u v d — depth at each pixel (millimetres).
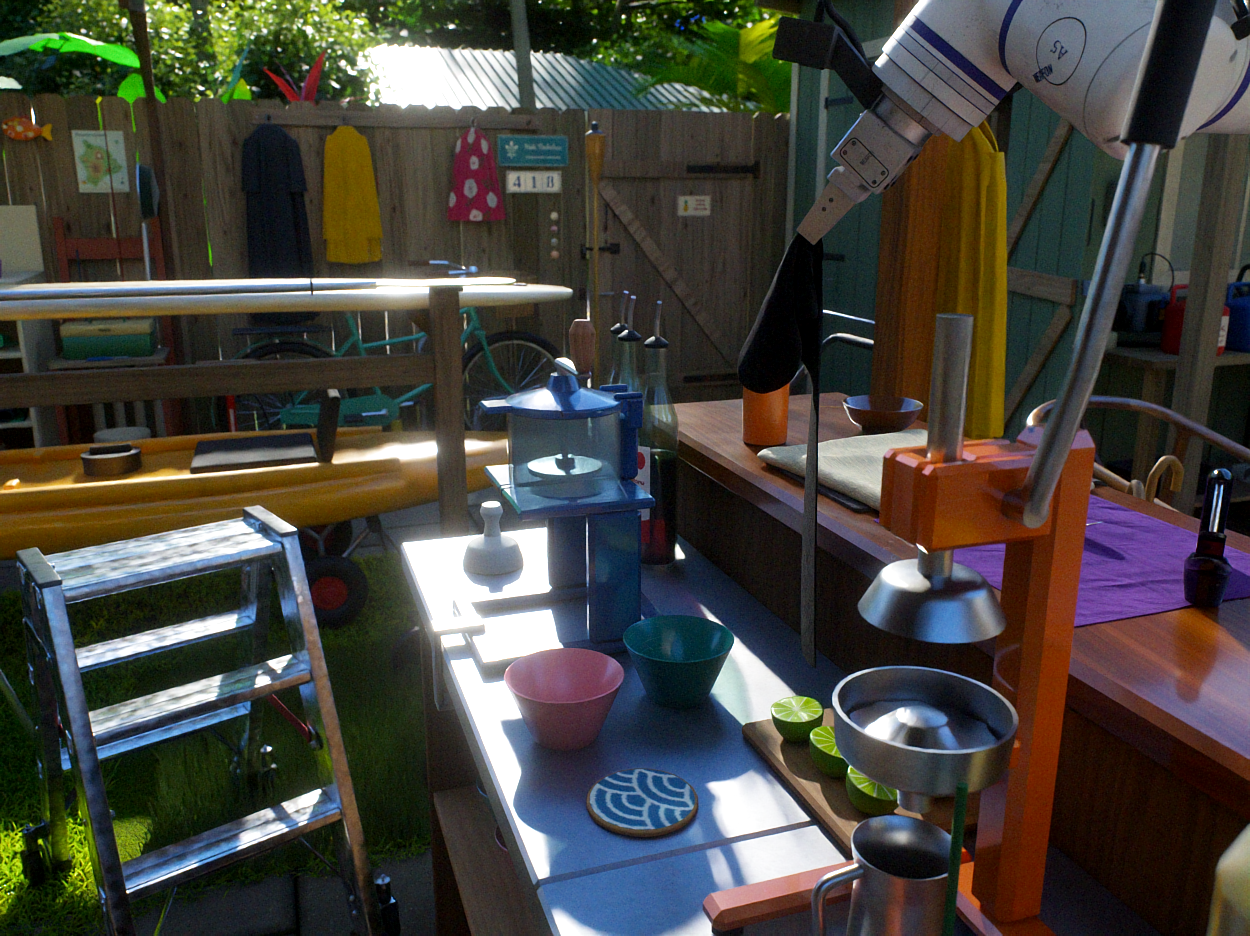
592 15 34821
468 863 1414
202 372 2923
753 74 16949
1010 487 580
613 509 1089
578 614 1242
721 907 701
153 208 4774
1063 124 3642
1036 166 3906
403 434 3678
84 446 3510
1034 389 3941
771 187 5999
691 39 39739
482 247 5541
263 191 5031
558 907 736
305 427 5117
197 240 5080
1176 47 510
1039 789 655
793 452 1259
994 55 767
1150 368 3563
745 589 1329
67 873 2113
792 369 905
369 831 2219
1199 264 3341
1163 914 713
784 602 1226
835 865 744
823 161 5591
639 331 5951
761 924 719
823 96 5535
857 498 1093
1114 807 748
